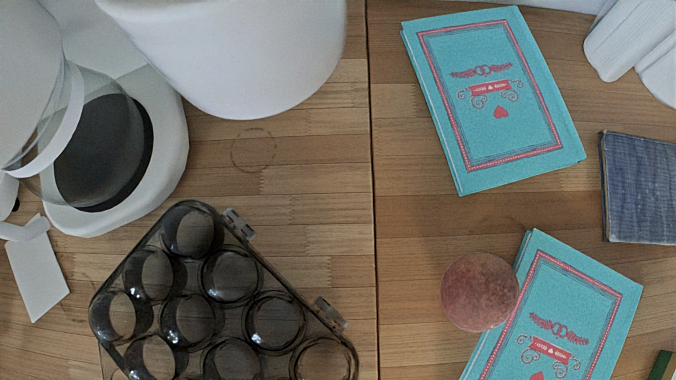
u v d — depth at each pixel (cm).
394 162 38.0
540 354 32.0
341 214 36.8
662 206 35.4
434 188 37.4
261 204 37.0
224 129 38.7
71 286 35.0
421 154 38.2
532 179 37.6
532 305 33.0
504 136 36.4
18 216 36.7
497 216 36.8
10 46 15.1
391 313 34.8
